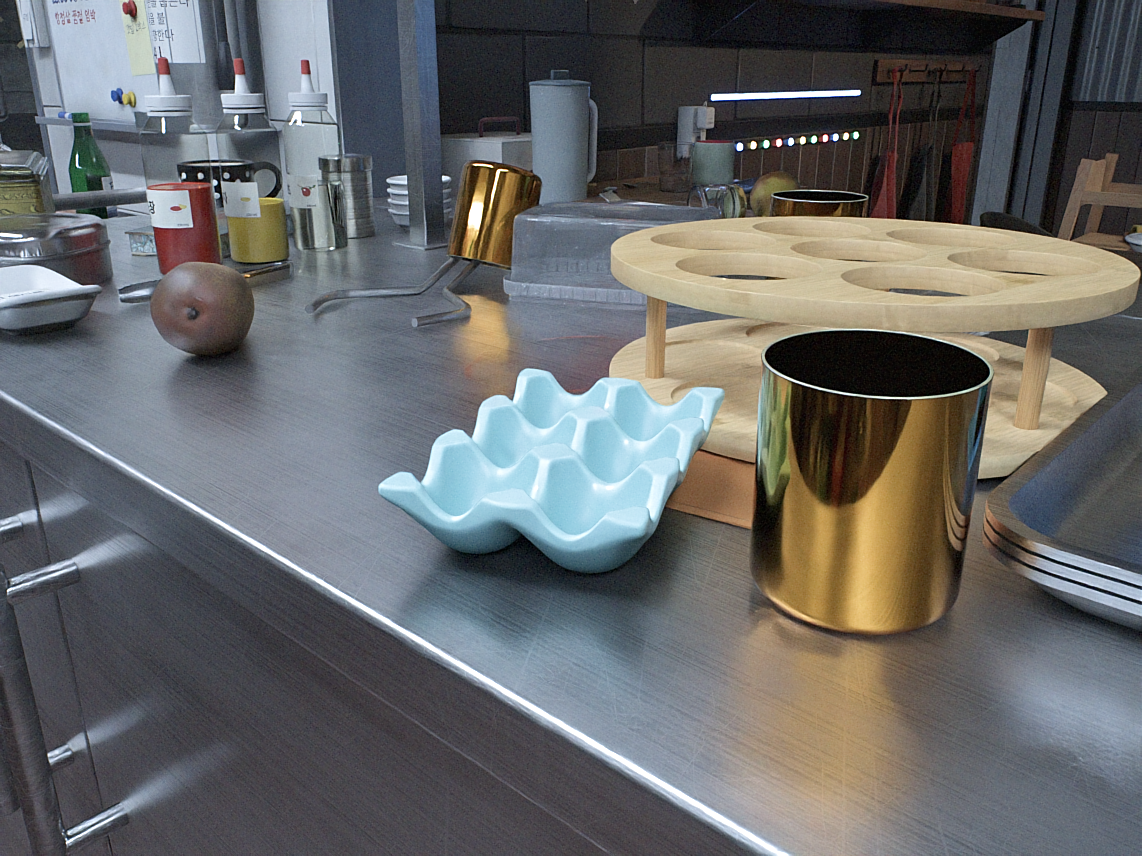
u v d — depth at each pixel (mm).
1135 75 4351
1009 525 358
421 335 740
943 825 260
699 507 445
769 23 2589
